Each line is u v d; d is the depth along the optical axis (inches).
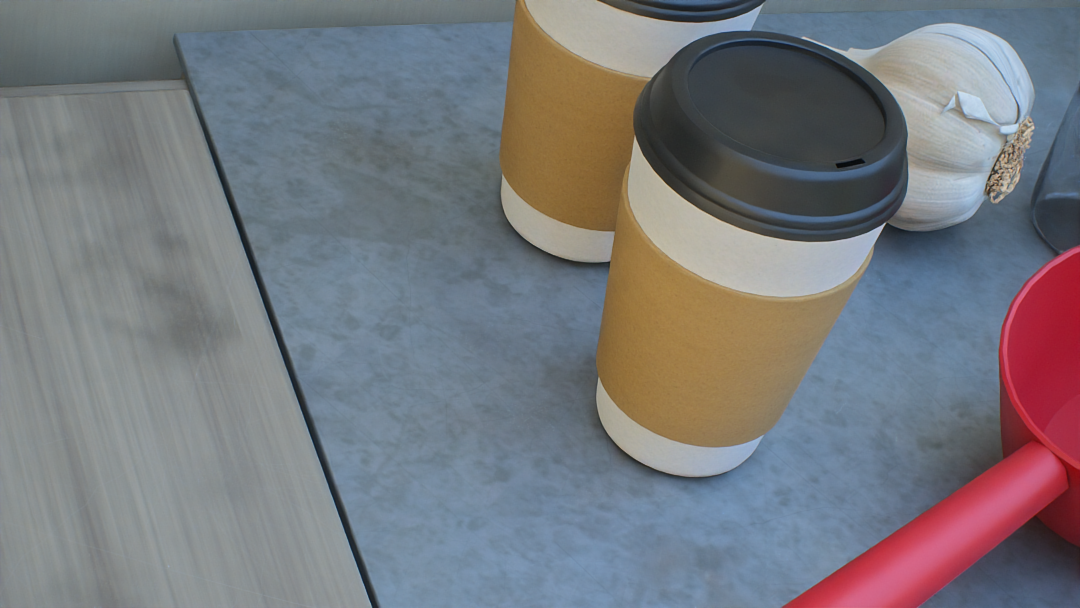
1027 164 30.37
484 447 24.93
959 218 28.32
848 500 25.45
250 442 23.60
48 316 24.25
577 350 26.25
